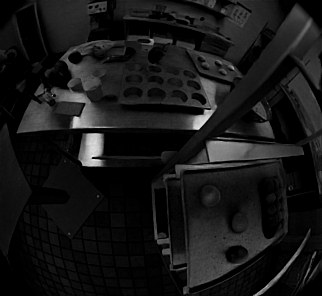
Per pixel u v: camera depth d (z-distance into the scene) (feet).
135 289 2.379
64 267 2.124
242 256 0.834
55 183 3.211
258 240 1.073
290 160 4.653
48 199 2.130
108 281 2.345
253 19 3.284
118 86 1.415
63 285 1.657
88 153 3.130
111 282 2.351
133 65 1.503
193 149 0.878
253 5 2.137
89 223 3.081
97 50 1.444
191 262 0.910
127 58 1.606
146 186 3.879
